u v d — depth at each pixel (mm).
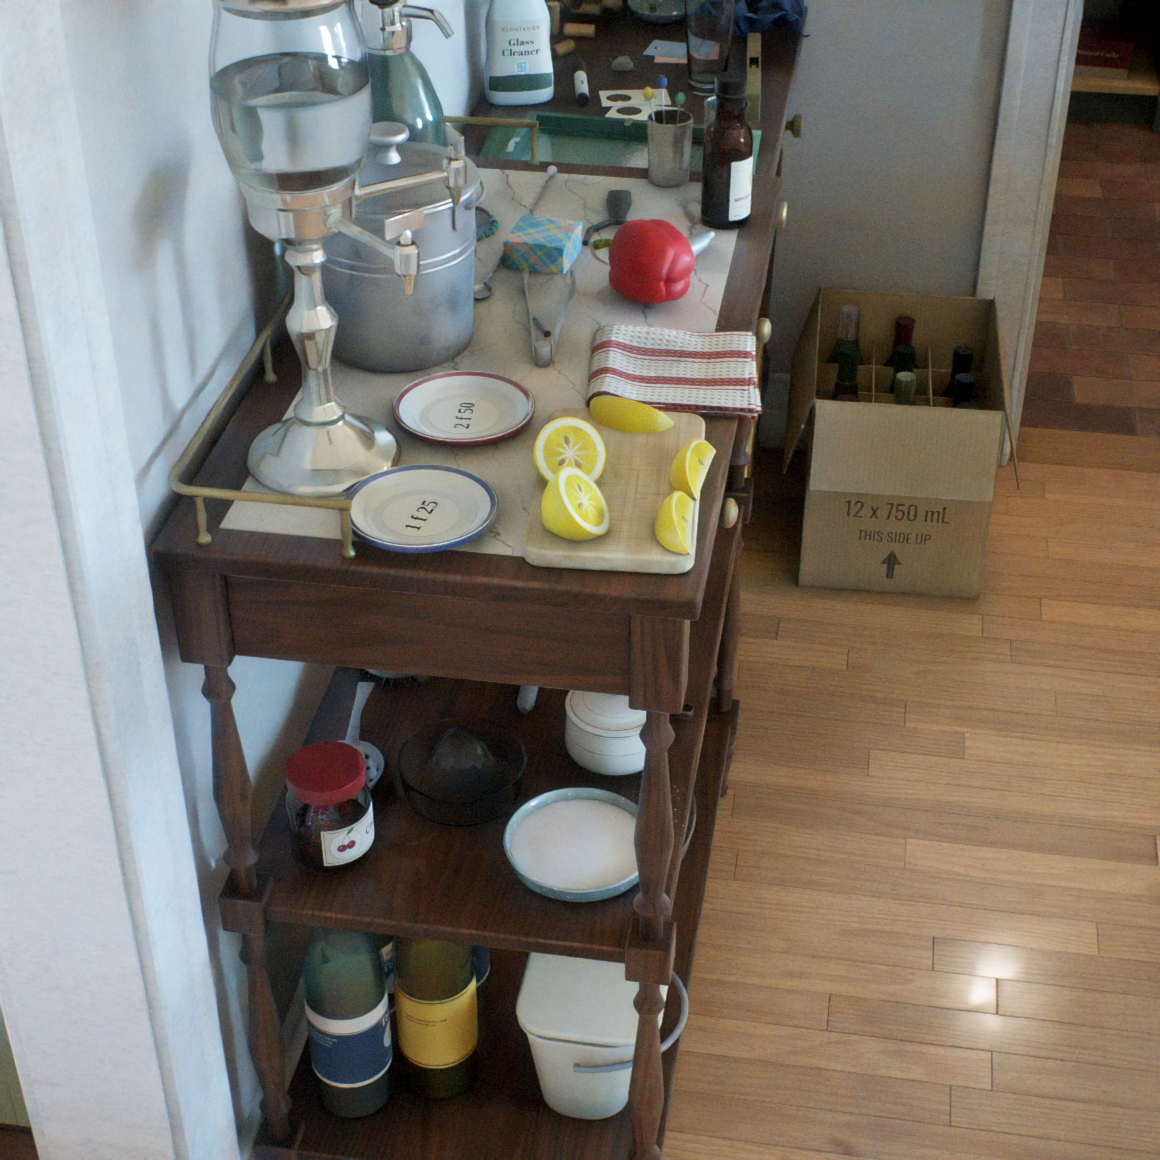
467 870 1732
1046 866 2413
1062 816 2490
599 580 1429
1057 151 2944
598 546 1437
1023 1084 2126
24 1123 1946
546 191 2017
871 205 3005
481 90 2570
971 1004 2223
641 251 1756
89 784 1457
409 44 1717
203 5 1508
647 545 1438
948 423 2717
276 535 1479
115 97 1353
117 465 1369
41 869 1519
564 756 1863
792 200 3022
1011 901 2362
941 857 2426
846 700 2689
